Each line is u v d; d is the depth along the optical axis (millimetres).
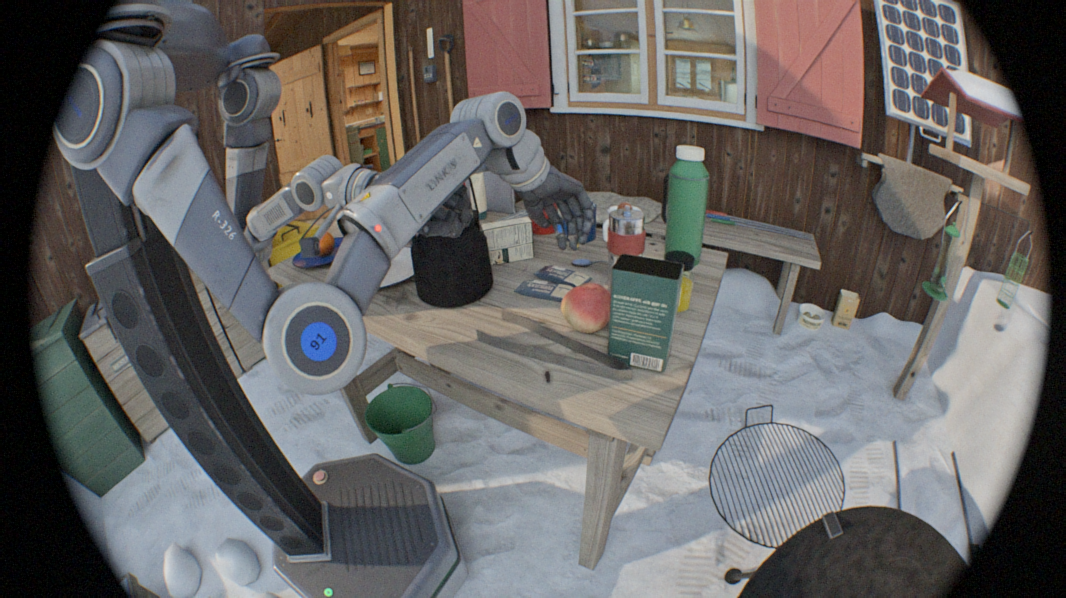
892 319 1590
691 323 634
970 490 592
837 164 1513
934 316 957
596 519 707
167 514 775
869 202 1478
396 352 1318
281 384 1557
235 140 483
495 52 2082
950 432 875
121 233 274
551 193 519
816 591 416
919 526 350
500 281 799
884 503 780
